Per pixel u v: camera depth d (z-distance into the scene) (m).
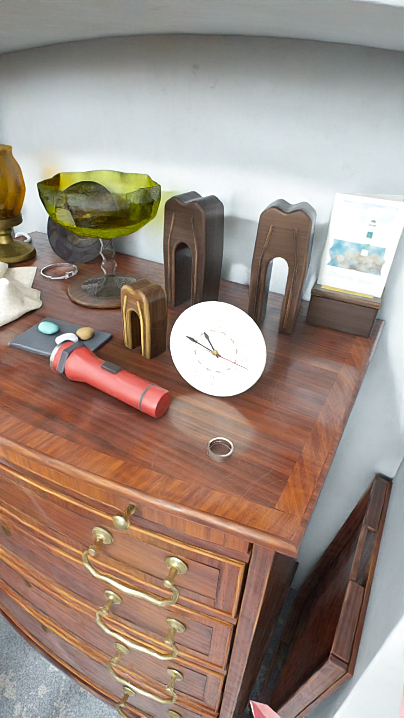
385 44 0.394
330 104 0.517
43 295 0.626
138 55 0.605
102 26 0.502
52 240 0.752
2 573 0.692
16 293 0.564
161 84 0.609
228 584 0.394
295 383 0.467
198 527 0.358
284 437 0.395
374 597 0.524
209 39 0.549
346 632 0.522
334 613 0.676
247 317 0.396
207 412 0.421
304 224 0.474
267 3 0.238
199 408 0.425
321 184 0.567
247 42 0.529
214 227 0.531
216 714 0.600
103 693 0.752
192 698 0.595
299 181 0.579
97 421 0.404
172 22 0.435
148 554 0.415
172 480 0.348
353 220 0.509
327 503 0.859
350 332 0.563
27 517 0.492
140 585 0.459
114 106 0.664
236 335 0.406
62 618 0.638
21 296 0.572
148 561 0.423
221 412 0.422
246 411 0.424
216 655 0.489
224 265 0.705
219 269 0.578
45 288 0.647
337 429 0.407
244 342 0.406
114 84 0.646
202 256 0.536
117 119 0.672
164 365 0.486
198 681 0.553
